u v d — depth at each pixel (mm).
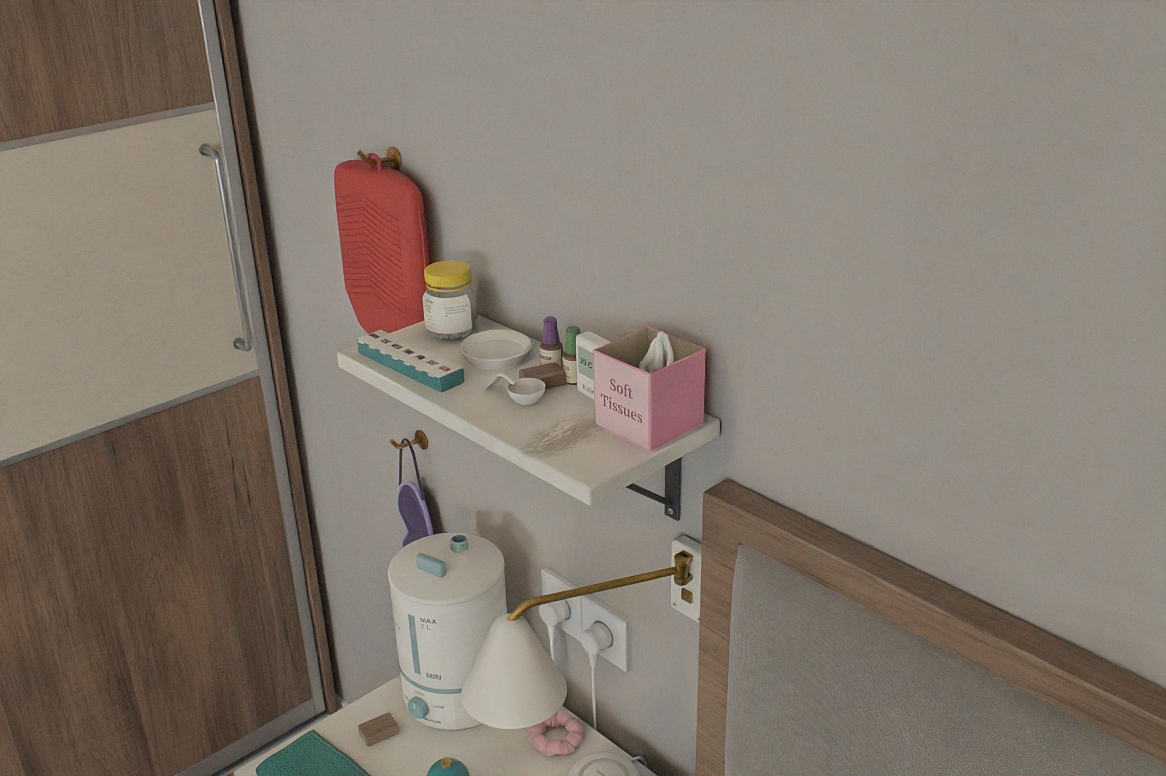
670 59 1163
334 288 1830
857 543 1179
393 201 1521
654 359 1219
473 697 1321
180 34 1715
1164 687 986
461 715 1596
